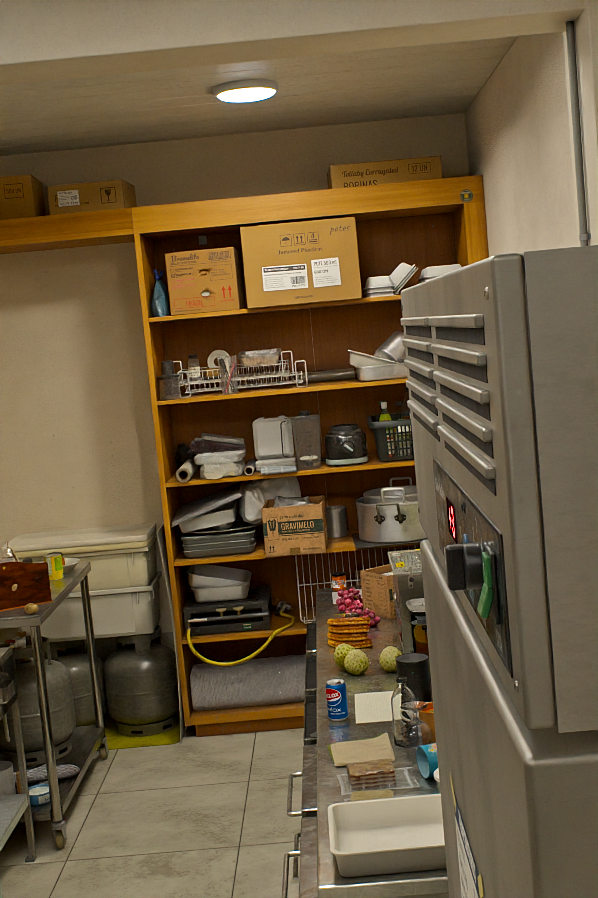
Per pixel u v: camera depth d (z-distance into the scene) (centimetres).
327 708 383.3
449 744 120.3
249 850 459.1
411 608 413.4
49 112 507.5
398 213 586.7
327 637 484.1
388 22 301.0
